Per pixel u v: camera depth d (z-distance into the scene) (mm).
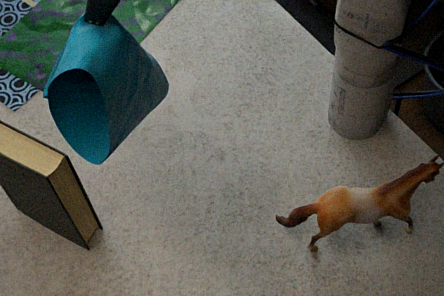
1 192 1088
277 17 1259
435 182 1060
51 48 1242
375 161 1085
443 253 997
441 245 1003
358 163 1085
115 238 1035
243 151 1107
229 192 1068
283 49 1217
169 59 1217
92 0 642
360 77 969
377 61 931
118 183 1086
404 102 2240
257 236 1026
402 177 905
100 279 1001
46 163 857
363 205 911
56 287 998
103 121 799
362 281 980
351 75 975
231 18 1263
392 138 1107
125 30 712
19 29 1271
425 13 874
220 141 1119
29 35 1262
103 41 687
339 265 995
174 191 1074
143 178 1089
